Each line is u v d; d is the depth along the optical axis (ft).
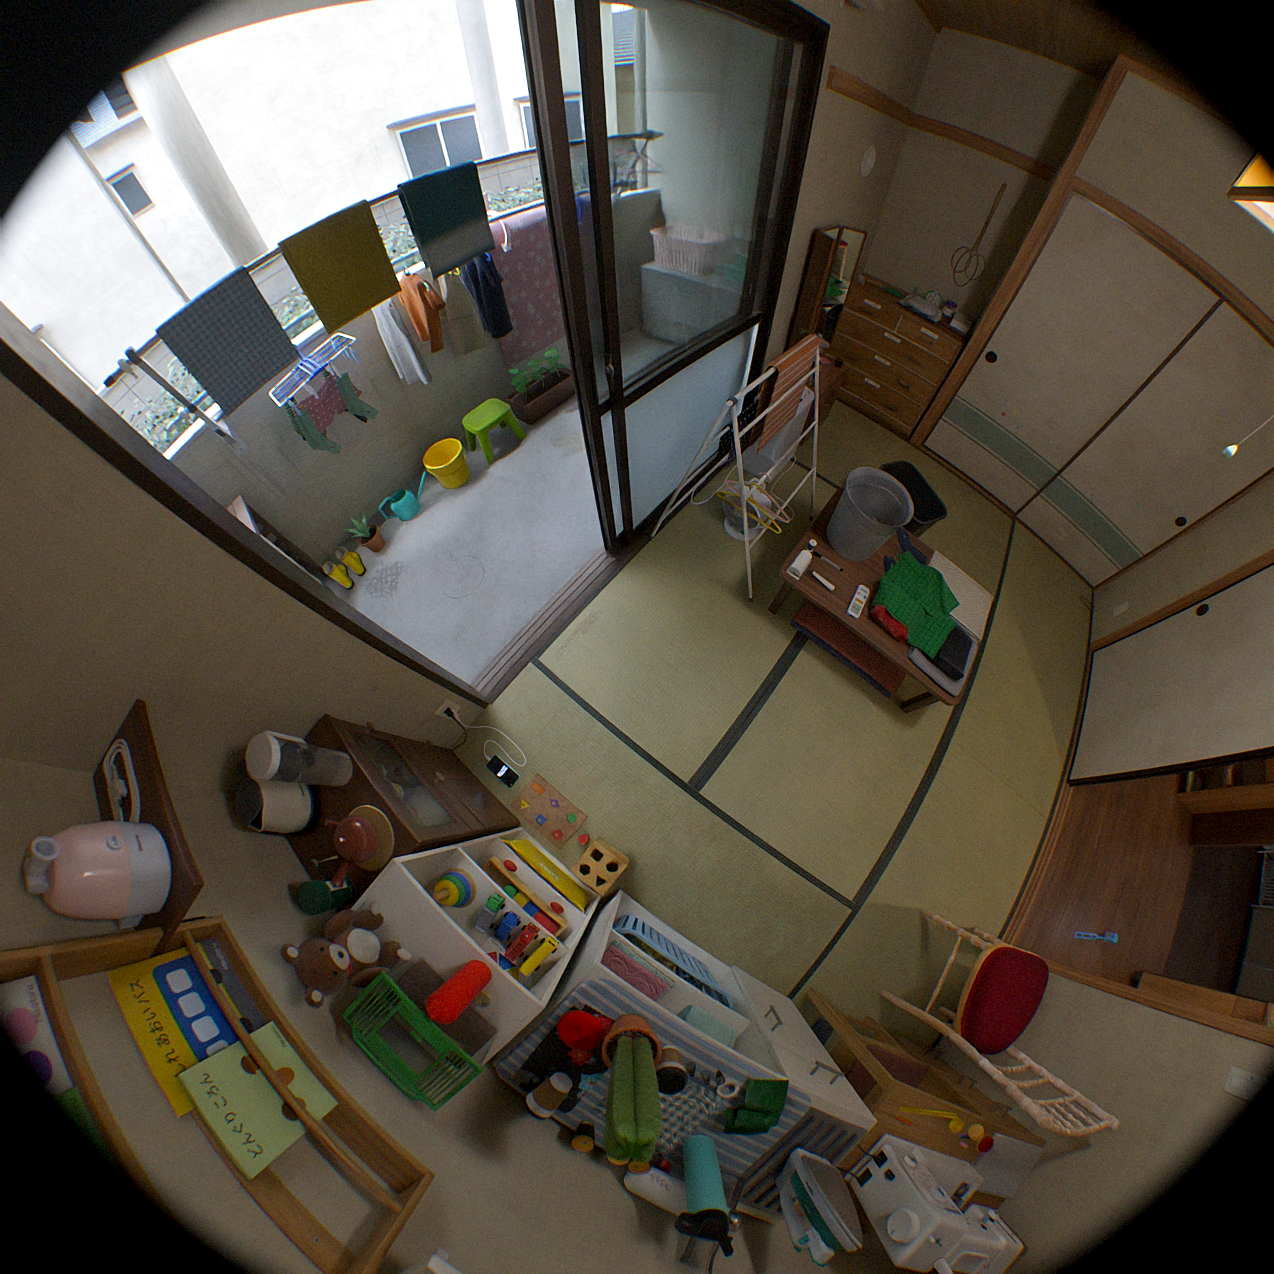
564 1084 1.595
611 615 5.916
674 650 5.707
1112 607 5.349
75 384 0.549
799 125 2.325
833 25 1.306
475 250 3.857
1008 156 2.708
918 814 4.709
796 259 4.195
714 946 4.149
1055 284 3.283
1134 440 3.782
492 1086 1.628
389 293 3.448
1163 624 3.874
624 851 4.661
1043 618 5.890
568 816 4.814
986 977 2.524
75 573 0.766
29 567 0.559
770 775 5.024
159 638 1.286
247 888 1.605
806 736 5.215
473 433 6.611
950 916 4.061
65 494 0.625
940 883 4.280
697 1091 1.654
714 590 6.070
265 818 1.891
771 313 4.779
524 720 5.316
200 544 1.332
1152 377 2.944
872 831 4.664
